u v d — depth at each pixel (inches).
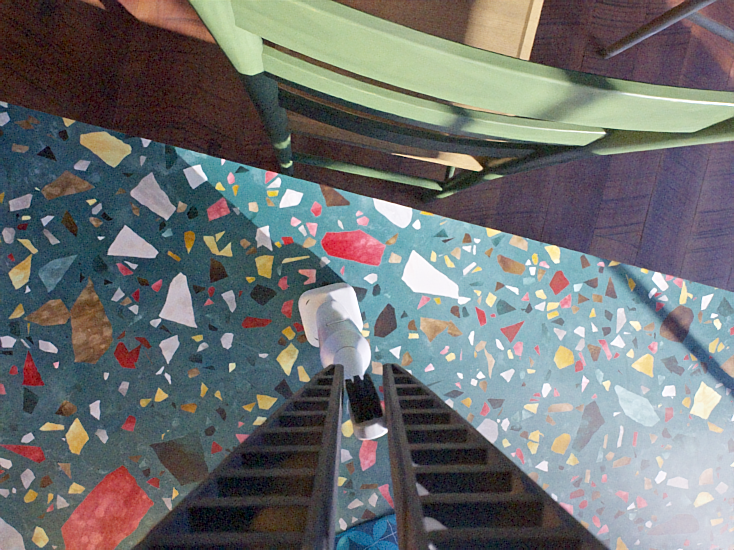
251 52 14.65
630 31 50.44
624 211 51.65
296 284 15.82
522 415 17.18
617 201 51.47
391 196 48.20
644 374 17.71
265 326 15.77
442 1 29.56
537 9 30.35
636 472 17.93
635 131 16.39
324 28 10.67
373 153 47.68
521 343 17.00
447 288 16.51
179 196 15.16
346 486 16.48
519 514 3.46
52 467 15.17
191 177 15.17
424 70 11.44
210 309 15.50
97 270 14.98
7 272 14.64
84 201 14.80
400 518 3.76
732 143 52.82
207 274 15.42
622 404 17.67
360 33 10.42
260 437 4.63
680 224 52.62
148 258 15.15
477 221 49.54
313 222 15.76
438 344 16.59
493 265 16.68
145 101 44.59
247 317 15.68
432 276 16.41
